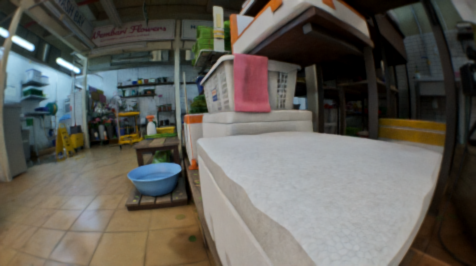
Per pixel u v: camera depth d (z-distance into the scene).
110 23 2.578
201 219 0.404
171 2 2.749
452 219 0.136
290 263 0.058
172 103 4.891
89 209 0.601
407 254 0.149
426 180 0.068
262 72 0.460
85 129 2.654
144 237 0.483
